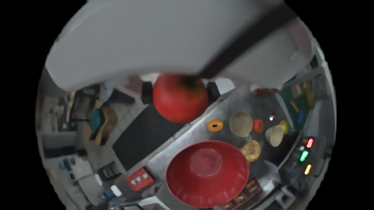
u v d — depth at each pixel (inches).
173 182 11.16
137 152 53.37
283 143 12.29
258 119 13.93
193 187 12.65
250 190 12.09
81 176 40.08
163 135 51.13
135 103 55.57
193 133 15.70
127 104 53.35
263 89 10.69
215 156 14.68
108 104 60.74
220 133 14.99
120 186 19.25
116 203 12.86
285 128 10.51
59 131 38.19
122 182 17.78
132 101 53.83
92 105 54.49
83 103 38.11
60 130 41.15
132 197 13.55
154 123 52.38
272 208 5.40
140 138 53.39
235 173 11.06
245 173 8.96
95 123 47.90
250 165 13.56
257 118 13.98
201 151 15.09
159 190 11.96
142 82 2.89
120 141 56.21
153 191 11.68
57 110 40.23
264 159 13.06
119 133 56.80
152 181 15.73
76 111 79.29
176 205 11.33
